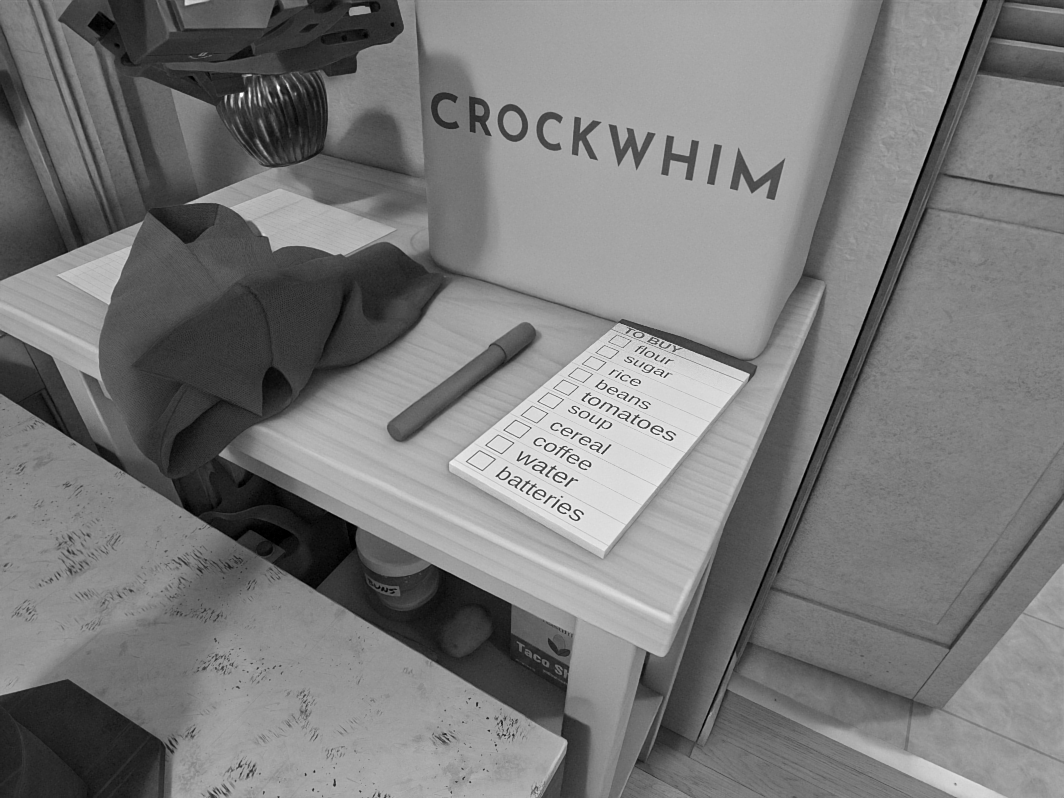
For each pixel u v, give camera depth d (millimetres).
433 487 385
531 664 974
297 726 419
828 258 597
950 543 968
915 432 892
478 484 384
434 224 558
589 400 440
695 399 444
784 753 1115
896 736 1140
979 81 649
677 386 455
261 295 476
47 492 563
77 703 415
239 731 415
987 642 1038
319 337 453
